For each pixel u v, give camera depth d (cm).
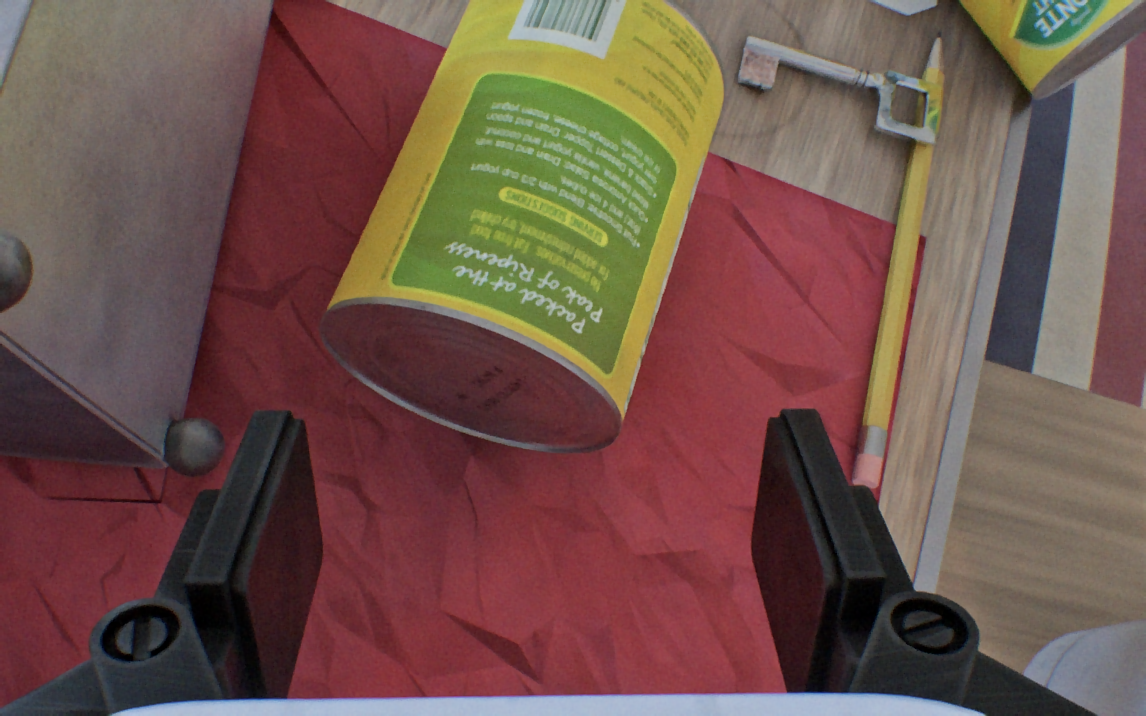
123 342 21.6
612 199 22.9
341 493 26.5
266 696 13.6
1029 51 33.3
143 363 22.7
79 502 25.0
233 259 28.0
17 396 19.7
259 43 28.9
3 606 23.8
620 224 22.9
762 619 27.9
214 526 13.2
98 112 19.8
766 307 31.3
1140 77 144.4
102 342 20.7
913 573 29.3
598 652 26.6
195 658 11.6
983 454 46.3
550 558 27.1
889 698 9.5
